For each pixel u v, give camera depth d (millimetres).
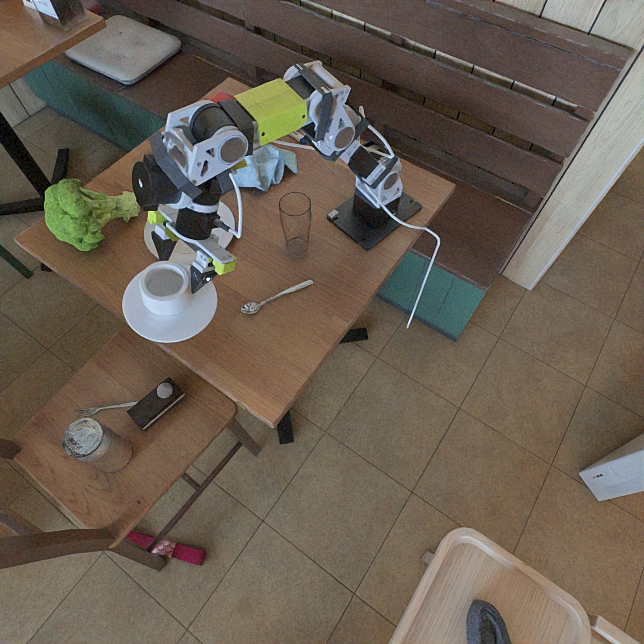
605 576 1311
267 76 1723
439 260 1311
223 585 1286
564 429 1521
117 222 976
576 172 1330
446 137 1398
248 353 830
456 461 1464
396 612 1261
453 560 653
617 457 1283
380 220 951
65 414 1057
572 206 1418
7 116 2160
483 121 1303
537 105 1197
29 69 1267
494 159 1357
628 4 985
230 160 592
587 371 1625
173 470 999
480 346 1667
